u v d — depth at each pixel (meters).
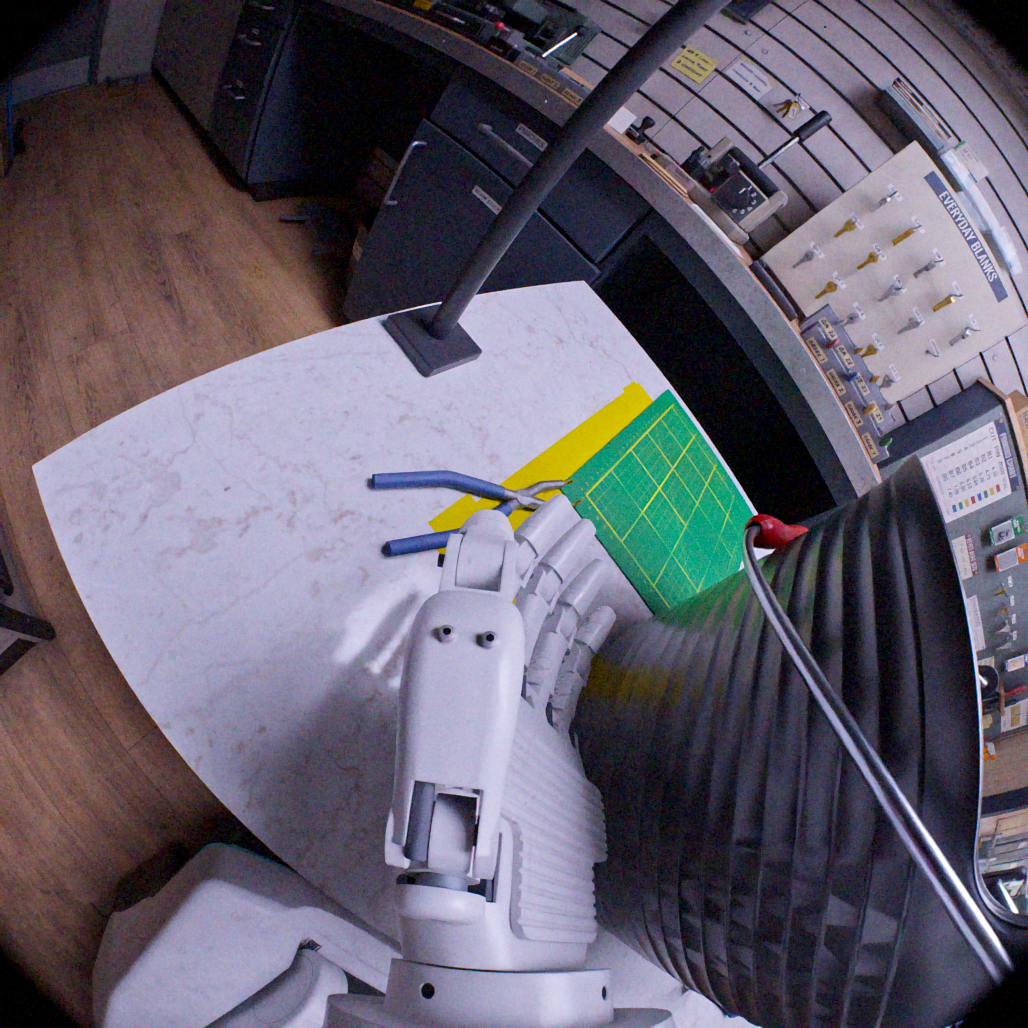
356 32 0.662
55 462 0.126
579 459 0.349
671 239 0.525
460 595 0.068
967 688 0.050
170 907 0.232
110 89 0.736
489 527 0.091
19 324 0.499
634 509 0.362
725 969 0.070
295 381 0.229
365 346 0.270
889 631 0.082
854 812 0.063
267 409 0.213
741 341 0.552
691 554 0.389
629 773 0.151
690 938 0.088
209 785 0.126
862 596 0.099
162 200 0.872
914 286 0.494
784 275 0.667
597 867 0.145
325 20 0.556
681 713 0.145
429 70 0.887
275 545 0.190
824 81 0.434
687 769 0.124
